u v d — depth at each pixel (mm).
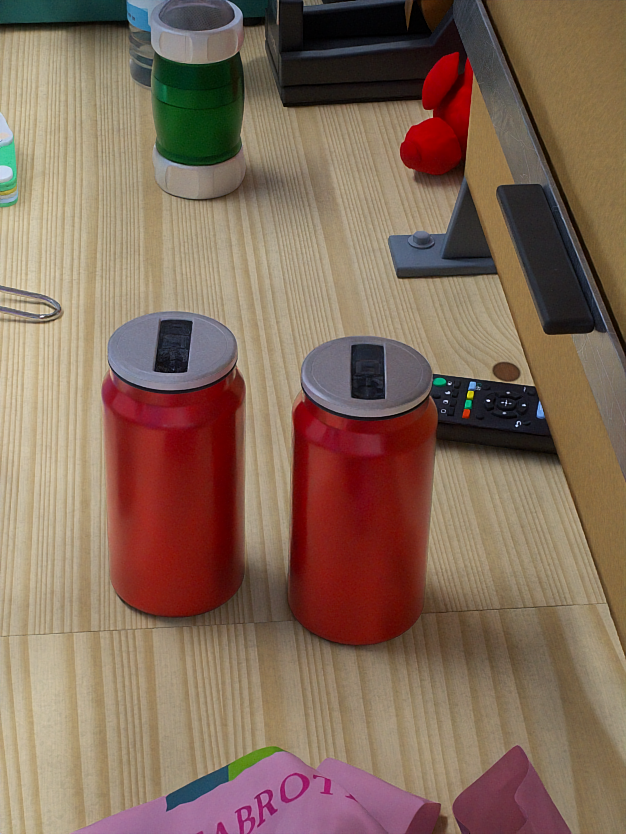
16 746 944
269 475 1115
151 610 1013
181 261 1295
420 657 999
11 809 912
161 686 978
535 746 951
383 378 949
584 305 865
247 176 1386
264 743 949
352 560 967
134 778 929
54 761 937
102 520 1080
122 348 955
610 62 952
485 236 1160
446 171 1380
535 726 962
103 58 1528
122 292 1263
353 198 1365
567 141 963
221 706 968
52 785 924
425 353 1216
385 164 1404
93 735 951
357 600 982
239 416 966
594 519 924
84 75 1504
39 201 1352
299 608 1005
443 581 1046
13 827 903
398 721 963
